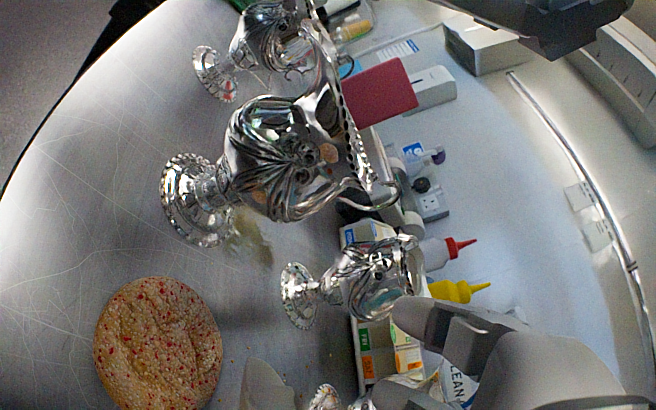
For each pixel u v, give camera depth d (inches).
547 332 18.55
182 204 5.81
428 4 52.60
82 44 29.55
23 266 2.28
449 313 4.83
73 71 28.16
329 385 9.26
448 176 31.43
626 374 11.24
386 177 16.16
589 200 20.80
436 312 4.73
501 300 22.45
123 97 4.96
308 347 9.15
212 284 6.22
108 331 3.09
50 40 22.85
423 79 35.30
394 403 4.75
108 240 4.00
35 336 2.10
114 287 3.82
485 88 34.33
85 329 2.99
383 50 49.95
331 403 8.33
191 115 7.27
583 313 17.16
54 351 2.31
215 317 5.90
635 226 16.47
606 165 20.83
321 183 4.86
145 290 4.01
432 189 29.93
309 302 9.33
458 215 28.71
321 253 13.10
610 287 16.33
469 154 31.27
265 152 4.38
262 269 8.37
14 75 17.38
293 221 5.53
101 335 2.99
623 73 17.67
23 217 2.45
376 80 13.31
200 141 7.39
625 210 17.80
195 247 6.11
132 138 5.08
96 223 3.84
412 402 4.45
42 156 2.93
